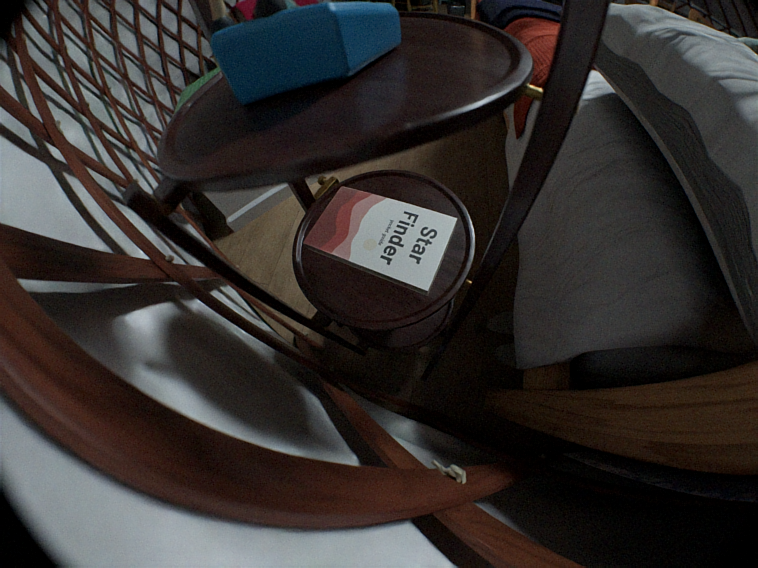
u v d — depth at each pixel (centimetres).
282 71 9.5
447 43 12.6
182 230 10.8
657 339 14.9
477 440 42.7
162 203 9.1
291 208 102.5
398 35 11.5
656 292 15.3
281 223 99.4
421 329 54.0
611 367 23.5
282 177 7.9
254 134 9.5
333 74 10.0
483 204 91.7
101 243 21.0
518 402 39.3
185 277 28.1
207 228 105.8
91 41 28.0
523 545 7.3
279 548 6.2
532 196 14.0
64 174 17.4
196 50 141.8
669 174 17.1
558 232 29.5
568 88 7.6
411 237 33.4
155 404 5.8
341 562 6.7
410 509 8.7
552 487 27.7
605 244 21.0
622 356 22.0
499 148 105.3
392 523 12.0
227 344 35.2
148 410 5.2
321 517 6.0
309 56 9.0
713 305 11.7
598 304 20.2
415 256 32.1
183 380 15.6
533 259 38.4
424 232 33.5
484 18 77.7
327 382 37.2
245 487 5.2
